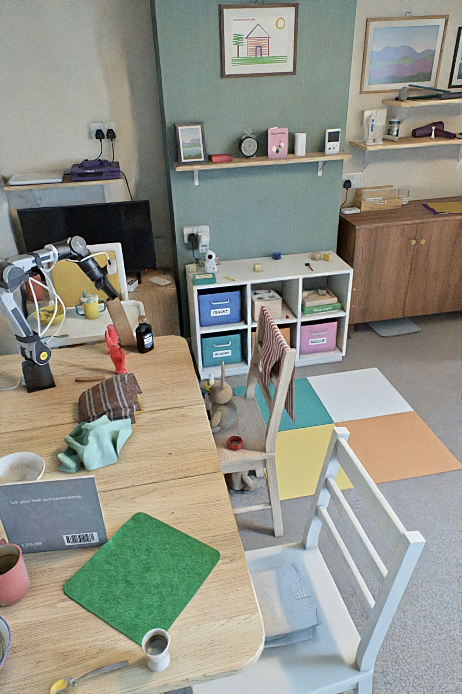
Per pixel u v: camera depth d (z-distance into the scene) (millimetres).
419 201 3436
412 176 3406
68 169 2964
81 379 1753
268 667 1208
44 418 1585
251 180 2904
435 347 3342
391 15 2921
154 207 3163
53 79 2740
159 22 2460
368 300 3293
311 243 3166
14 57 2663
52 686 908
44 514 1101
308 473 2372
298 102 2755
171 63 2550
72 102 2808
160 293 3053
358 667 1200
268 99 2718
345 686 1220
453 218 3120
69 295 2394
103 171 2784
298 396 2903
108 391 1592
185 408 1606
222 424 1922
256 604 1033
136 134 2946
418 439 2556
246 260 3087
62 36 2660
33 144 2868
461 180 3491
